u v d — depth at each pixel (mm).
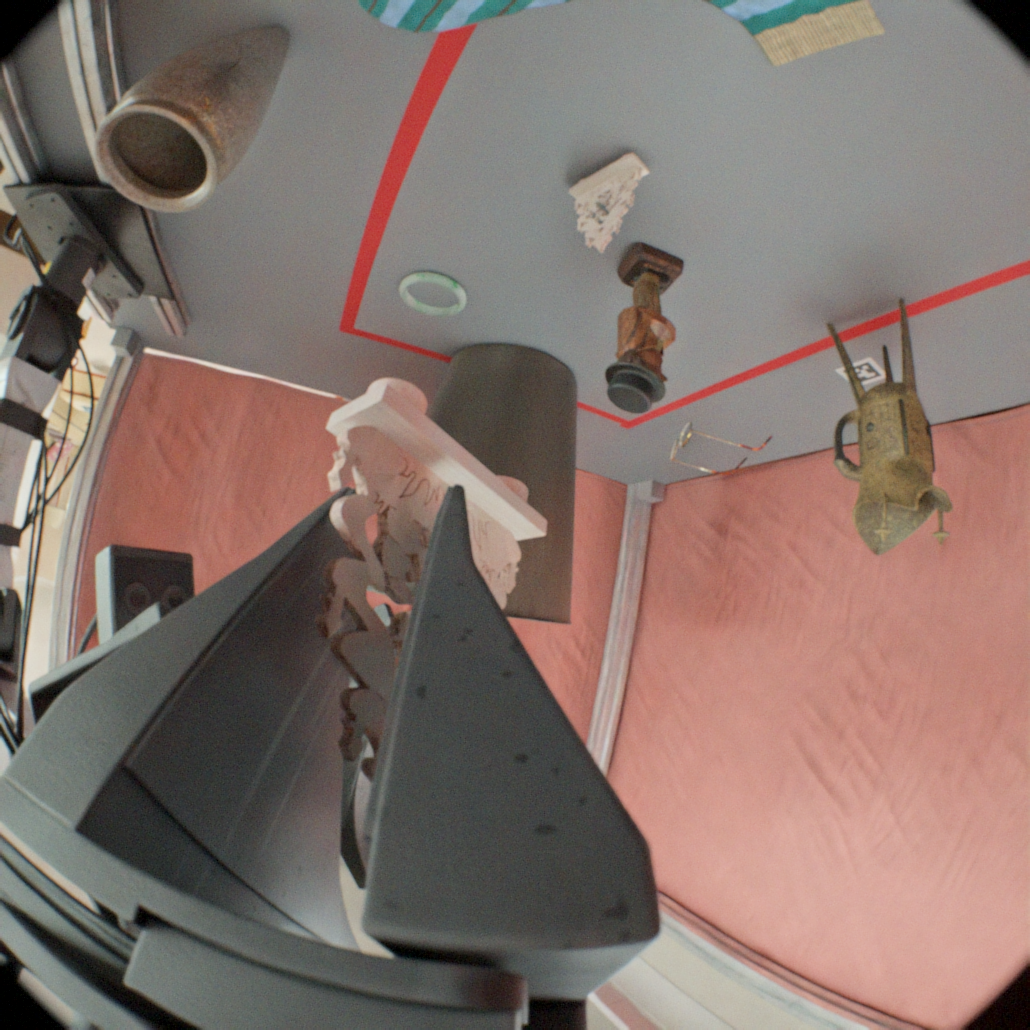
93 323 2034
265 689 57
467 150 255
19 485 244
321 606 76
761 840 509
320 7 133
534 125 228
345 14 141
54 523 4217
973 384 325
